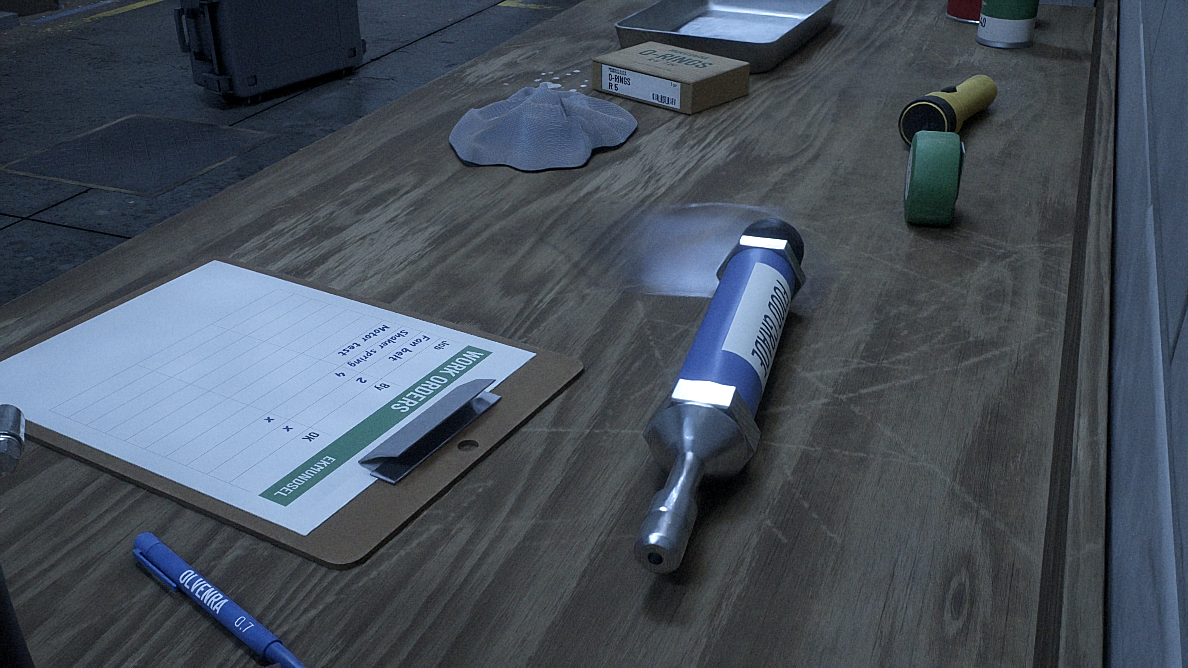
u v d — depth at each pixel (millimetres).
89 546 560
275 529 565
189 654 495
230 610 505
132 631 508
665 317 772
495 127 1046
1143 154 659
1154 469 381
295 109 4167
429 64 4708
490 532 568
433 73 4588
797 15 1528
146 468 610
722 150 1071
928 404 673
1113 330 635
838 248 872
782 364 715
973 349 732
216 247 876
